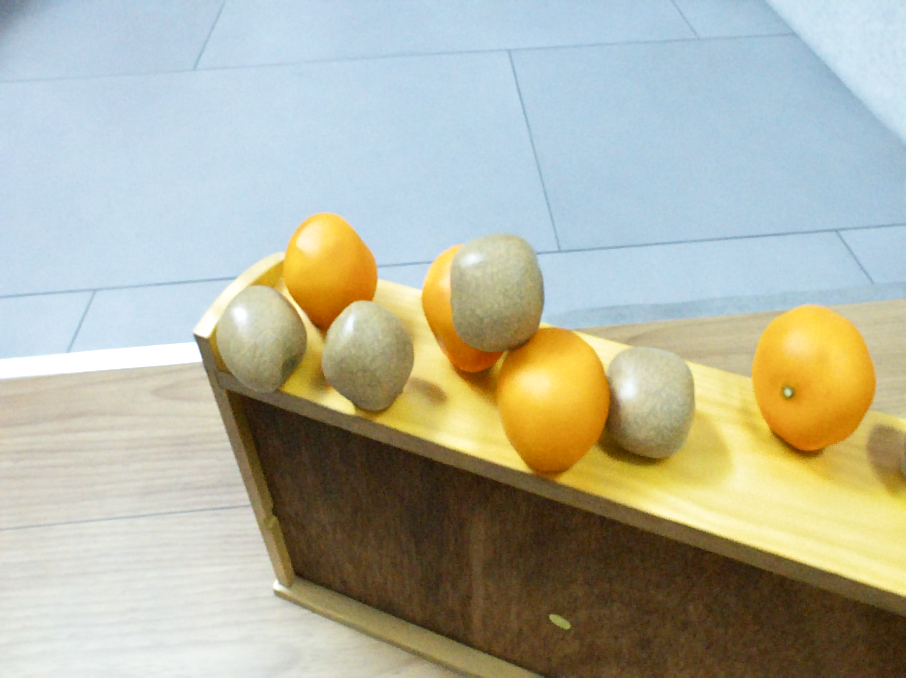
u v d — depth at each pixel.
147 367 0.676
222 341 0.341
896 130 0.947
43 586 0.523
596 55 1.137
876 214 0.831
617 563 0.356
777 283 0.748
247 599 0.514
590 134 0.965
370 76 1.096
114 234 0.824
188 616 0.506
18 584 0.524
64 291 0.756
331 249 0.348
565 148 0.941
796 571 0.294
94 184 0.898
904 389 0.644
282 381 0.349
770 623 0.339
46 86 1.090
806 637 0.335
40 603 0.514
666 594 0.356
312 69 1.116
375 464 0.384
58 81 1.102
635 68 1.104
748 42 1.167
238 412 0.396
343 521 0.438
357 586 0.488
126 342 0.700
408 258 0.785
